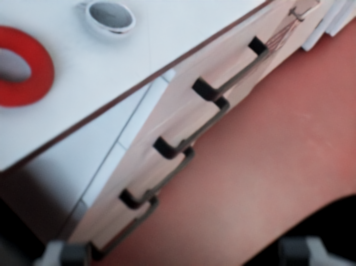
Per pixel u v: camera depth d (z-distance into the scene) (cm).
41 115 57.0
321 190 209.8
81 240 118.0
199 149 197.4
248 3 86.8
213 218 180.7
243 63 128.8
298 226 61.6
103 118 96.8
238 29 102.4
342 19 259.1
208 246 173.0
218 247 174.3
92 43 66.8
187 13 78.5
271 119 224.0
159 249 165.2
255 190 196.0
